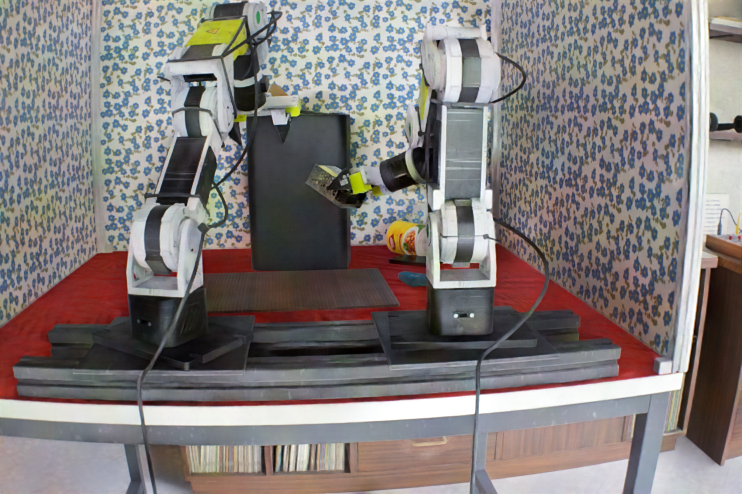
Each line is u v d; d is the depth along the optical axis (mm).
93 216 1492
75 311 1049
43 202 1160
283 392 737
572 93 1148
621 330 971
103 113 1480
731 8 2321
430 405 751
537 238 1362
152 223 747
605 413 798
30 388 696
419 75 1566
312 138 1300
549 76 1255
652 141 872
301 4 1498
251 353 861
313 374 738
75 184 1357
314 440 751
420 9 1536
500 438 1986
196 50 869
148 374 696
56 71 1207
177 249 755
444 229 790
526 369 780
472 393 762
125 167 1511
